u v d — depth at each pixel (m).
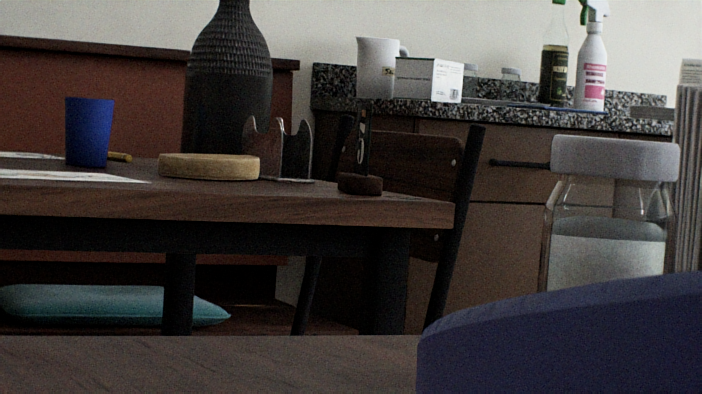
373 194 1.592
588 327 0.141
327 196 1.517
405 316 2.524
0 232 1.382
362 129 1.624
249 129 1.849
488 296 2.602
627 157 0.447
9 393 0.400
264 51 1.925
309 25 2.879
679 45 3.328
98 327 2.334
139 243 1.450
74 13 2.651
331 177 2.156
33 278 2.637
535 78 3.145
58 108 2.598
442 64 2.679
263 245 1.515
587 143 0.451
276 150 1.774
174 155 1.684
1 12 2.586
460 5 3.040
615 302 0.136
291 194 1.507
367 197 1.553
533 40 3.134
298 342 0.532
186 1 2.753
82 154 1.791
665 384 0.128
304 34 2.876
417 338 0.563
